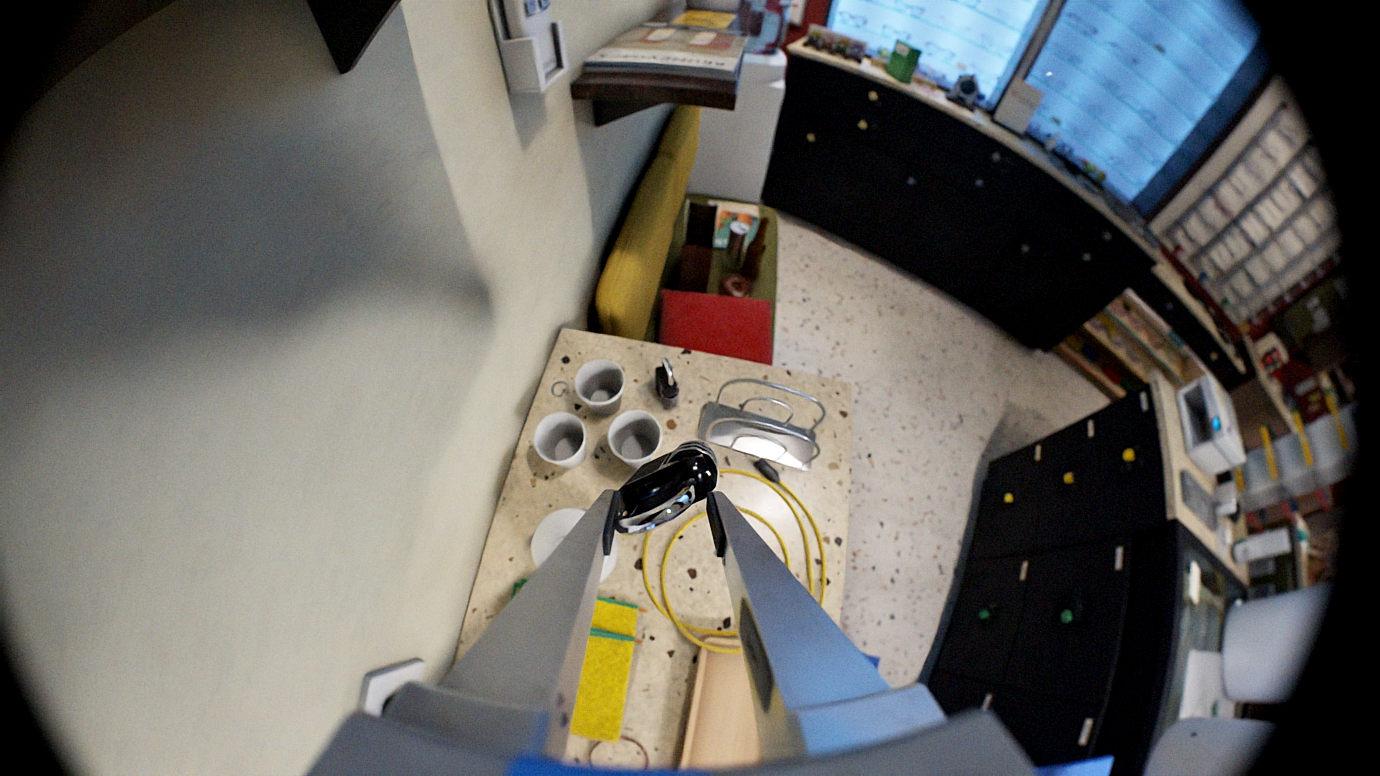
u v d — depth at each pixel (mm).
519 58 232
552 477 439
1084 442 740
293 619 144
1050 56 730
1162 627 280
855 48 1082
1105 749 251
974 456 1324
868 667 52
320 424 170
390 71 145
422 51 160
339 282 166
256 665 112
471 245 286
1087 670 405
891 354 1548
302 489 159
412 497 266
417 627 275
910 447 1353
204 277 89
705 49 392
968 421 1398
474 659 54
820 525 411
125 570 54
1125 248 838
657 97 359
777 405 480
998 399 1445
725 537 109
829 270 1767
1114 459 601
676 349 517
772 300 1109
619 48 393
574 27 318
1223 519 315
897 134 1216
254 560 123
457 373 308
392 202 189
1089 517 622
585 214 529
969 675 748
